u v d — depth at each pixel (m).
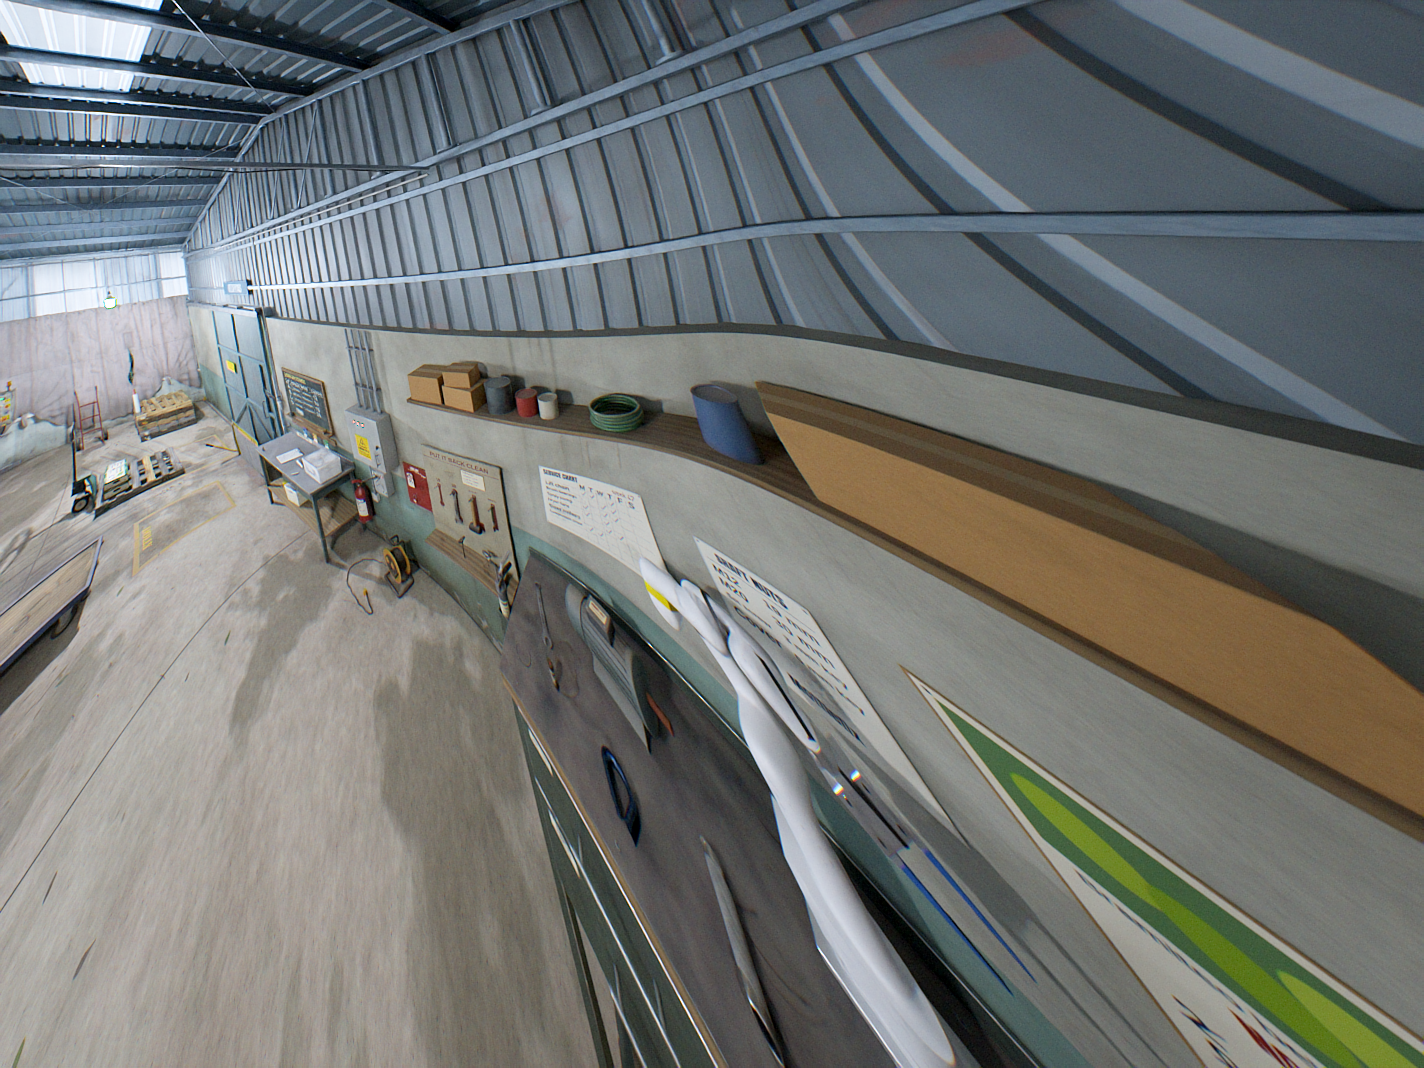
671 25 1.520
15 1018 1.875
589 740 1.363
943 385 0.994
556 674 1.469
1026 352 1.002
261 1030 1.656
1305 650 0.784
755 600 1.263
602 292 1.844
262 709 2.118
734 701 1.358
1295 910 0.970
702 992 1.166
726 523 1.283
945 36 1.037
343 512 3.264
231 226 6.234
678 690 1.441
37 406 5.774
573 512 1.715
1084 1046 1.131
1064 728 1.027
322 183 3.951
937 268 1.041
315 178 4.056
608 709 1.406
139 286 7.980
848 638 1.163
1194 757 0.970
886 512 0.939
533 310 2.150
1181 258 0.934
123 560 3.247
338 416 3.602
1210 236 0.895
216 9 2.136
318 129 3.994
